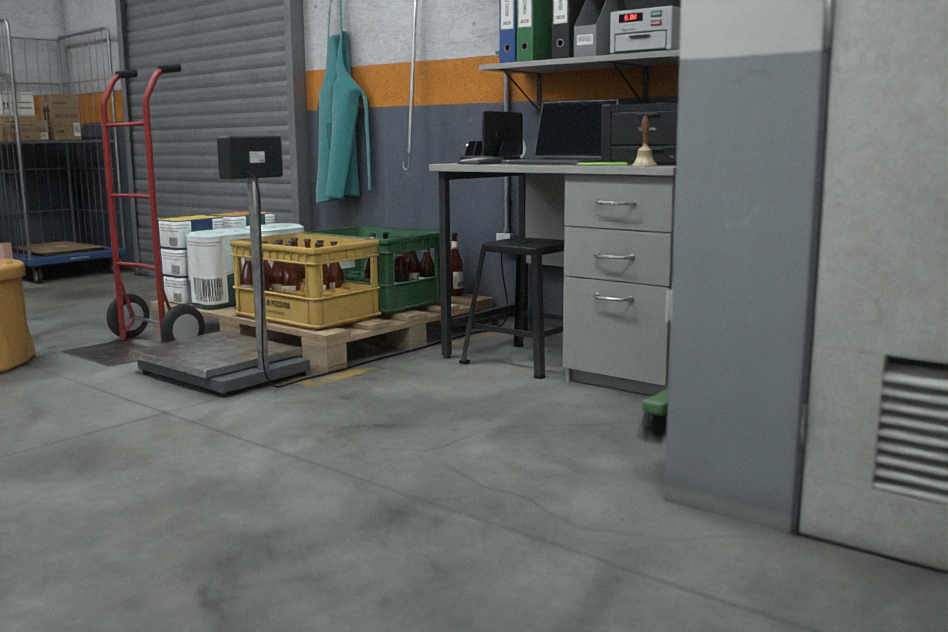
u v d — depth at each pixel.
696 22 1.802
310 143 4.551
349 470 2.245
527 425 2.590
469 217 3.951
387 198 4.259
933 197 1.571
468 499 2.056
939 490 1.661
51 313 4.396
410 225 4.191
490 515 1.966
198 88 5.032
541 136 3.298
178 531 1.892
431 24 3.910
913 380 1.649
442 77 3.920
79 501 2.052
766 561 1.731
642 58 2.971
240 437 2.504
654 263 2.750
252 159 2.857
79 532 1.885
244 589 1.642
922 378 1.644
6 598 1.603
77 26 5.876
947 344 1.595
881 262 1.647
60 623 1.519
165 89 5.241
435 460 2.312
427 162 4.058
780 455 1.838
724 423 1.909
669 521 1.923
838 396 1.740
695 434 1.959
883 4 1.570
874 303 1.667
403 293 3.578
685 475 1.991
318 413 2.723
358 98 4.216
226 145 2.786
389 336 3.593
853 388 1.719
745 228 1.808
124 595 1.618
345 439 2.481
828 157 1.678
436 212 4.072
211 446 2.430
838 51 1.634
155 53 5.270
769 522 1.878
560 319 3.416
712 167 1.832
